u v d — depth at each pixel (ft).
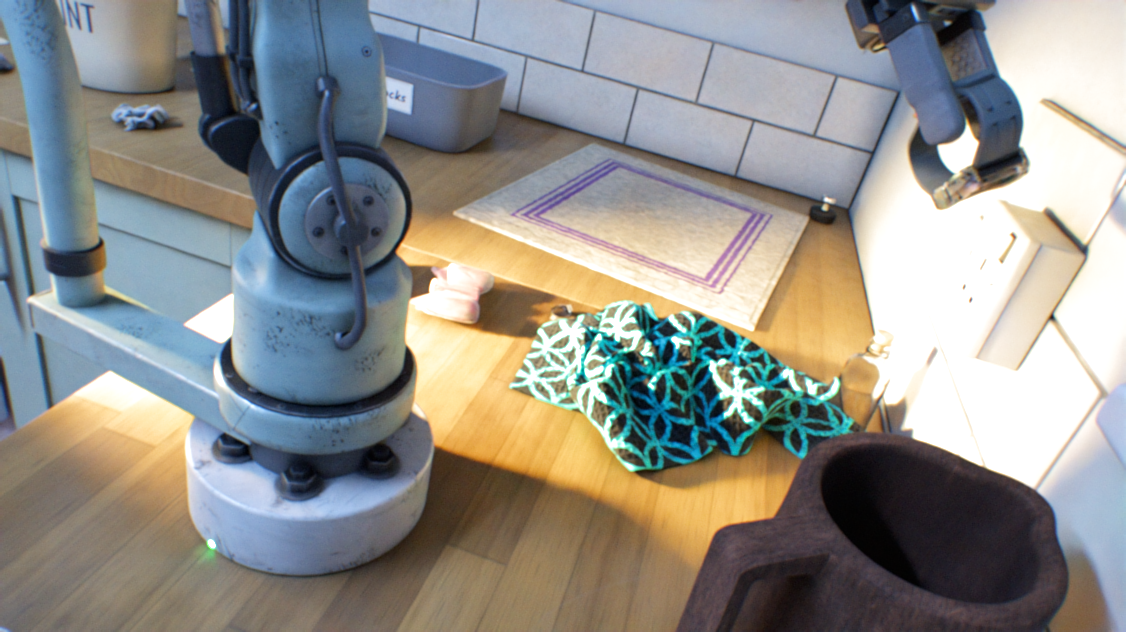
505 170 3.551
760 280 3.044
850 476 1.177
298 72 1.074
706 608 0.972
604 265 2.848
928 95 1.218
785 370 2.257
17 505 1.411
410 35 4.363
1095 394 1.303
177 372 1.375
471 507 1.653
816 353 2.630
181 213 2.920
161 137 3.018
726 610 0.938
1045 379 1.481
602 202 3.424
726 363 2.231
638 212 3.413
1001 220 1.633
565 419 1.997
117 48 3.223
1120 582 1.096
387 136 3.605
